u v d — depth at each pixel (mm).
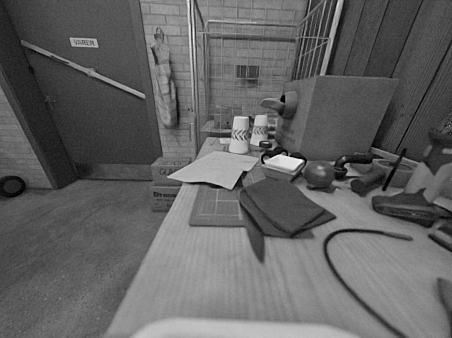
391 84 534
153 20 1327
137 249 1263
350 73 821
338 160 486
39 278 1042
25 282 1018
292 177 430
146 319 171
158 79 1342
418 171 305
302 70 1345
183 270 221
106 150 2068
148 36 1372
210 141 880
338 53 911
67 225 1466
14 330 812
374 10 695
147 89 1535
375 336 165
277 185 399
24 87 1623
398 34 594
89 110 1858
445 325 175
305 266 233
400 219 335
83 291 983
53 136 1909
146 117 1897
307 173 432
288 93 676
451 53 451
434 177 291
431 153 285
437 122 477
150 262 230
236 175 448
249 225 298
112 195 1925
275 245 264
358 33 777
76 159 2117
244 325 139
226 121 1156
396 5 603
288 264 235
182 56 1435
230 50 1420
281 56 1443
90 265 1133
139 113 1877
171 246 256
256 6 1296
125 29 1547
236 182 426
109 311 897
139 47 1394
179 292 196
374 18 694
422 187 304
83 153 2082
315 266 233
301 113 621
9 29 1500
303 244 268
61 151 2007
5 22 1472
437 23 484
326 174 401
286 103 667
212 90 1555
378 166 478
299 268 229
